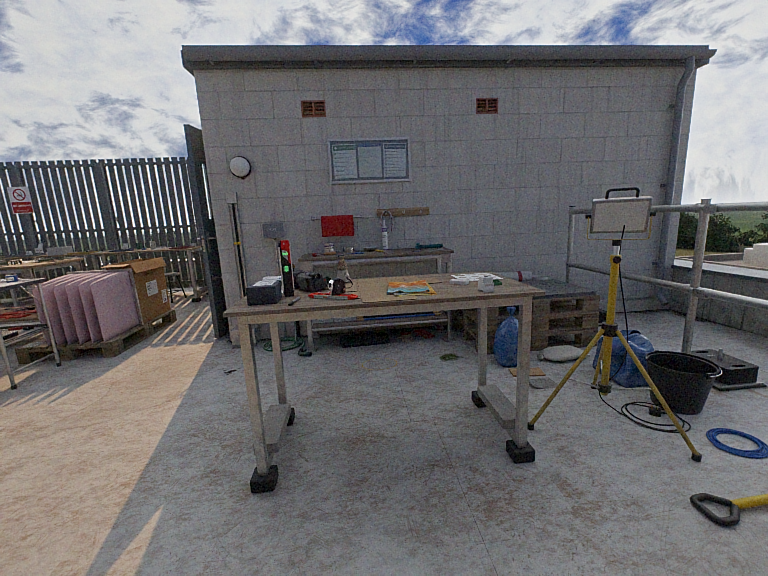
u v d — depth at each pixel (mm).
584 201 3610
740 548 1190
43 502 1530
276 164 3245
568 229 3429
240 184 3247
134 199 5706
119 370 2916
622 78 3410
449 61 3168
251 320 1406
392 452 1753
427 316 3272
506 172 3473
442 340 3272
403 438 1859
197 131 3326
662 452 1667
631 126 3509
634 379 2270
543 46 3234
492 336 2864
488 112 3345
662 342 2991
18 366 3102
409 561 1197
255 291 1455
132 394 2485
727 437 1752
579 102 3413
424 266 3573
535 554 1201
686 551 1188
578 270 3751
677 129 3477
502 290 1533
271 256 3401
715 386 2210
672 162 3545
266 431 1711
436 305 1473
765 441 1711
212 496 1521
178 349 3348
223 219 3291
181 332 3876
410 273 3573
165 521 1403
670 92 3483
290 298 1563
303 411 2165
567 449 1717
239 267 3379
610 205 1680
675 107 3466
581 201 3607
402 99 3246
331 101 3189
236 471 1668
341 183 3313
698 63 3396
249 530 1345
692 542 1219
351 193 3362
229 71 3061
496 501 1428
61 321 3189
